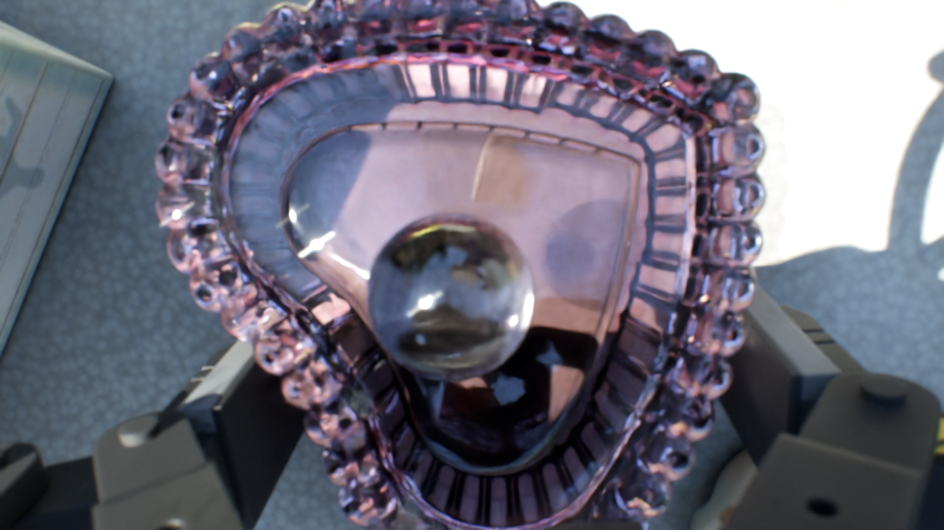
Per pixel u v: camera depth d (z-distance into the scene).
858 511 0.054
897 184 0.137
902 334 0.140
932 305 0.139
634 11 0.137
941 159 0.136
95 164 0.145
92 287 0.147
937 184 0.137
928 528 0.075
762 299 0.109
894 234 0.138
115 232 0.146
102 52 0.142
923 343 0.140
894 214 0.138
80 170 0.145
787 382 0.087
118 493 0.075
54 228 0.146
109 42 0.142
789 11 0.135
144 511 0.064
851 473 0.058
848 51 0.136
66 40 0.143
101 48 0.142
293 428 0.121
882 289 0.139
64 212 0.146
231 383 0.100
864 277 0.139
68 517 0.082
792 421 0.088
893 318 0.140
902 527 0.052
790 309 0.113
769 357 0.093
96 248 0.146
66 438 0.150
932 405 0.075
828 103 0.137
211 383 0.101
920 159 0.137
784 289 0.140
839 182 0.138
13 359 0.149
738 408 0.109
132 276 0.146
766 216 0.139
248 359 0.108
